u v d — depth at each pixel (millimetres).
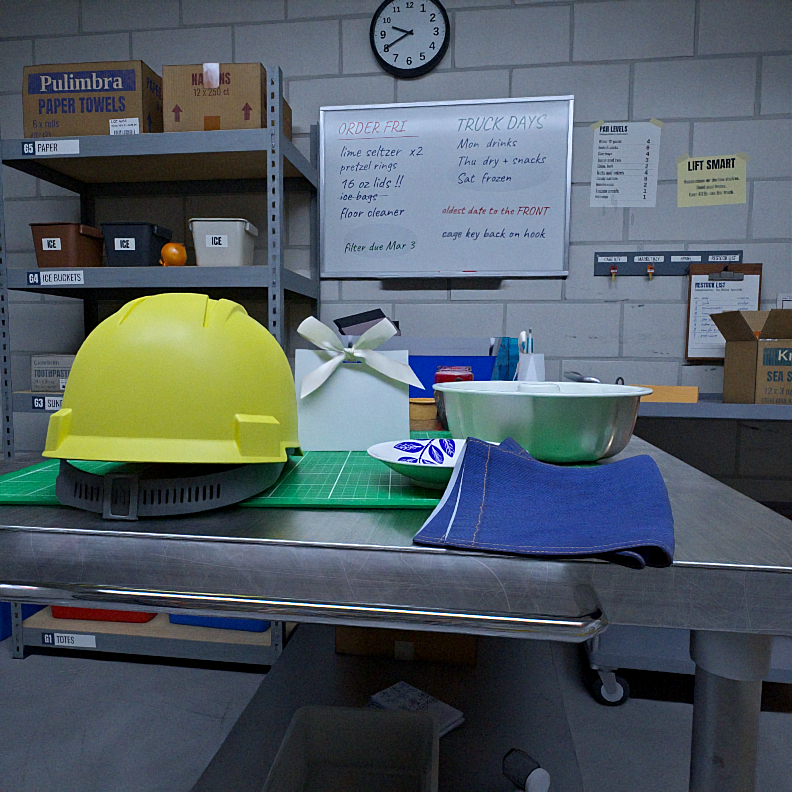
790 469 2087
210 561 410
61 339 2416
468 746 1202
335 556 398
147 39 2268
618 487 462
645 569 371
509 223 2133
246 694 1819
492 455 489
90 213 2337
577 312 2139
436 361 1332
